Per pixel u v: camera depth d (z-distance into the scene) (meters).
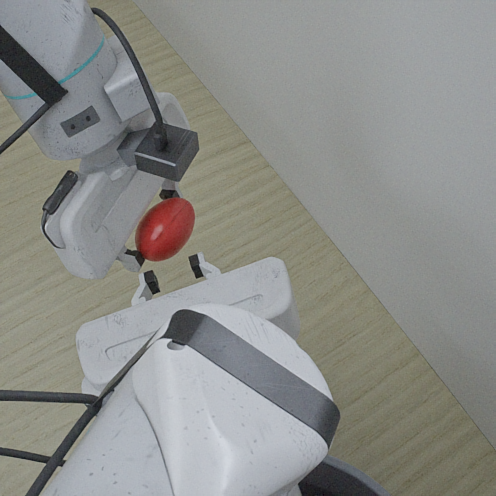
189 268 0.965
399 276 0.858
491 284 0.680
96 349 0.540
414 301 0.850
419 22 0.594
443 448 0.820
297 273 0.966
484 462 0.809
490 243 0.651
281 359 0.305
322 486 0.609
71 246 0.536
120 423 0.256
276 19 0.836
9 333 0.895
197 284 0.566
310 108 0.869
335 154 0.866
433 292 0.797
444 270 0.753
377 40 0.667
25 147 1.089
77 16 0.457
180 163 0.522
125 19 1.290
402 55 0.642
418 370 0.883
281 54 0.869
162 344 0.276
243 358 0.283
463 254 0.704
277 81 0.917
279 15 0.824
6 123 1.121
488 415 0.799
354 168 0.838
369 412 0.848
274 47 0.877
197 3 1.037
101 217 0.560
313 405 0.285
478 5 0.516
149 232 0.619
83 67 0.473
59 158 0.523
